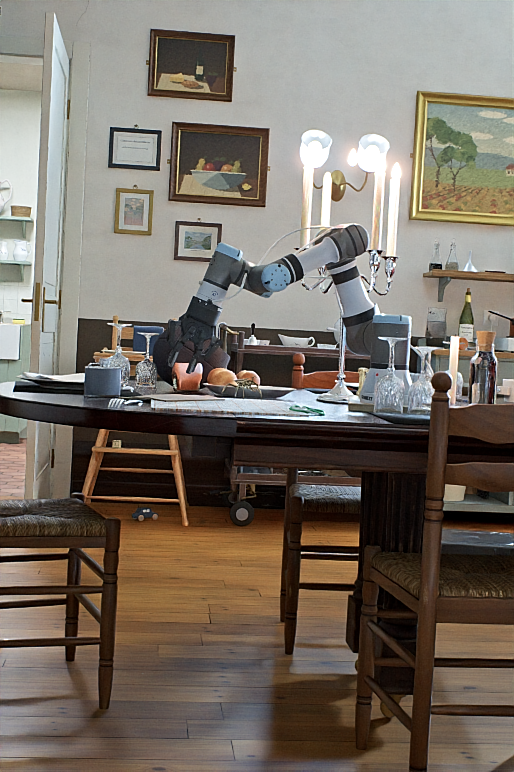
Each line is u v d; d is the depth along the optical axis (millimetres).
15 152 8766
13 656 3053
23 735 2472
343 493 3411
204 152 5783
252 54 5789
